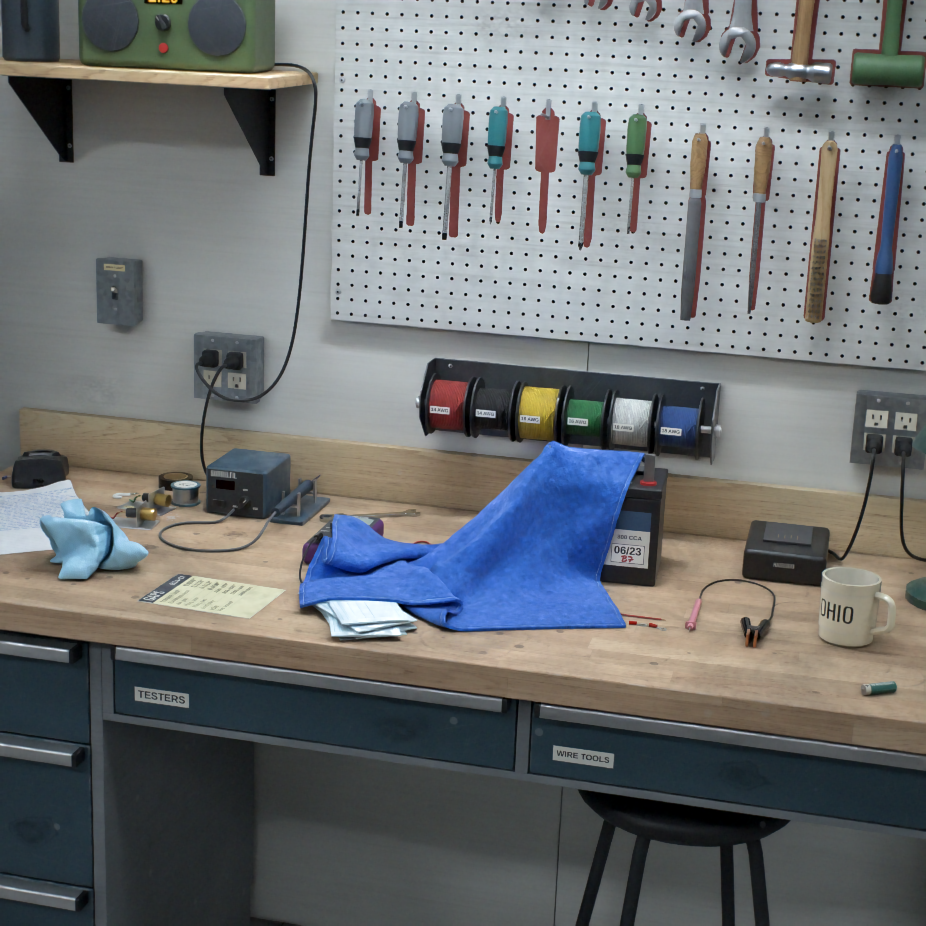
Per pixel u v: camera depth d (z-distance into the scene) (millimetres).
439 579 2494
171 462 3083
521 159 2787
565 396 2787
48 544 2695
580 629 2428
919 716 2176
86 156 2993
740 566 2728
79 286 3060
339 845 3224
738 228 2730
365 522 2755
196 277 3001
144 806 2688
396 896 3223
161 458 3085
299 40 2847
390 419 2980
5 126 3016
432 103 2799
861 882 2986
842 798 2249
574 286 2819
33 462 2974
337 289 2920
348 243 2896
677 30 2632
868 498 2790
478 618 2442
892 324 2710
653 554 2601
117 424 3090
